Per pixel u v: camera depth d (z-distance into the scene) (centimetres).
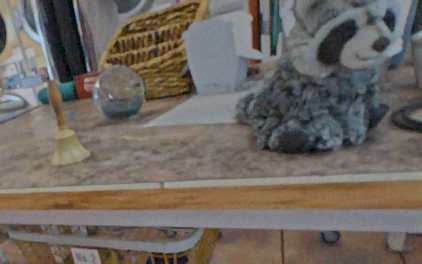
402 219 48.1
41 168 69.5
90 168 62.0
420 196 36.6
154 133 73.4
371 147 43.3
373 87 43.7
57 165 67.9
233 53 86.1
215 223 60.6
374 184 37.8
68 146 67.1
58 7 158.0
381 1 35.6
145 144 67.6
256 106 53.2
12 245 239.1
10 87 392.7
